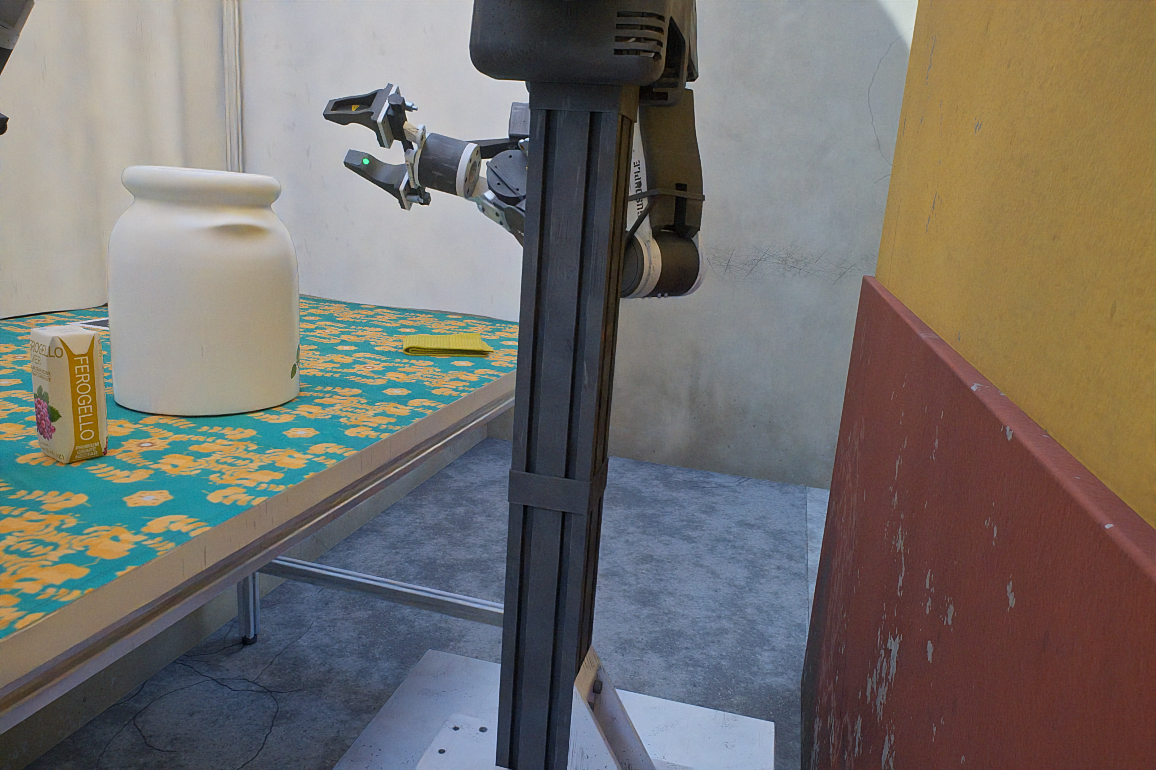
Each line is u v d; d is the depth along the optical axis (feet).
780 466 9.828
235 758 4.567
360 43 4.678
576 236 1.757
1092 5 1.534
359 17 4.648
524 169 2.636
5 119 1.663
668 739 2.655
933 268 2.897
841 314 9.267
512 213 2.447
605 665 5.737
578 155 1.719
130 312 2.401
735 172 9.260
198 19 4.724
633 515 8.501
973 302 2.197
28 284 3.884
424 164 2.625
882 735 2.332
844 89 8.773
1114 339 1.226
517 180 2.621
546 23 1.533
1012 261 1.859
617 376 10.155
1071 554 1.113
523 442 1.892
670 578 7.137
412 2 4.573
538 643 1.997
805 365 9.497
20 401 2.510
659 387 10.036
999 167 2.104
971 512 1.672
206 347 2.427
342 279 5.040
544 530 1.927
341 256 5.009
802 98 8.906
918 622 2.046
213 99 4.911
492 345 3.964
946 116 3.052
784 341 9.505
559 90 1.695
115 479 1.947
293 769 4.515
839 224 9.072
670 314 9.807
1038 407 1.538
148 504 1.818
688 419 10.020
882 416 3.241
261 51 4.916
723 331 9.675
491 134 4.596
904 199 3.984
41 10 3.739
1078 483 1.166
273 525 1.934
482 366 3.478
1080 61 1.561
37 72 3.773
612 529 8.103
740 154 9.204
